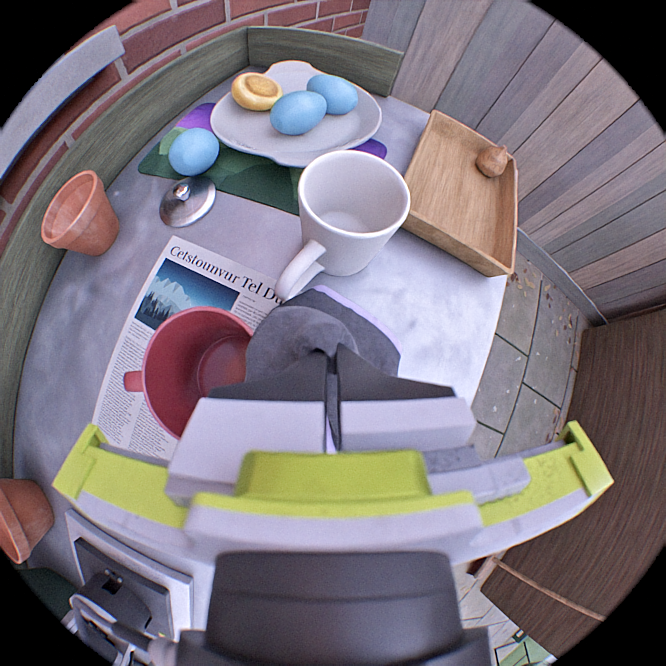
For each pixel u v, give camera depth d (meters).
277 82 0.270
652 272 0.630
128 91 0.162
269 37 0.232
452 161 0.299
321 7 0.282
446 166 0.295
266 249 0.254
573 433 0.065
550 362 1.261
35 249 0.165
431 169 0.290
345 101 0.250
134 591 0.146
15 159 0.068
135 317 0.228
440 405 0.073
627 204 0.531
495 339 1.223
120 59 0.110
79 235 0.168
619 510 0.509
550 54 0.249
